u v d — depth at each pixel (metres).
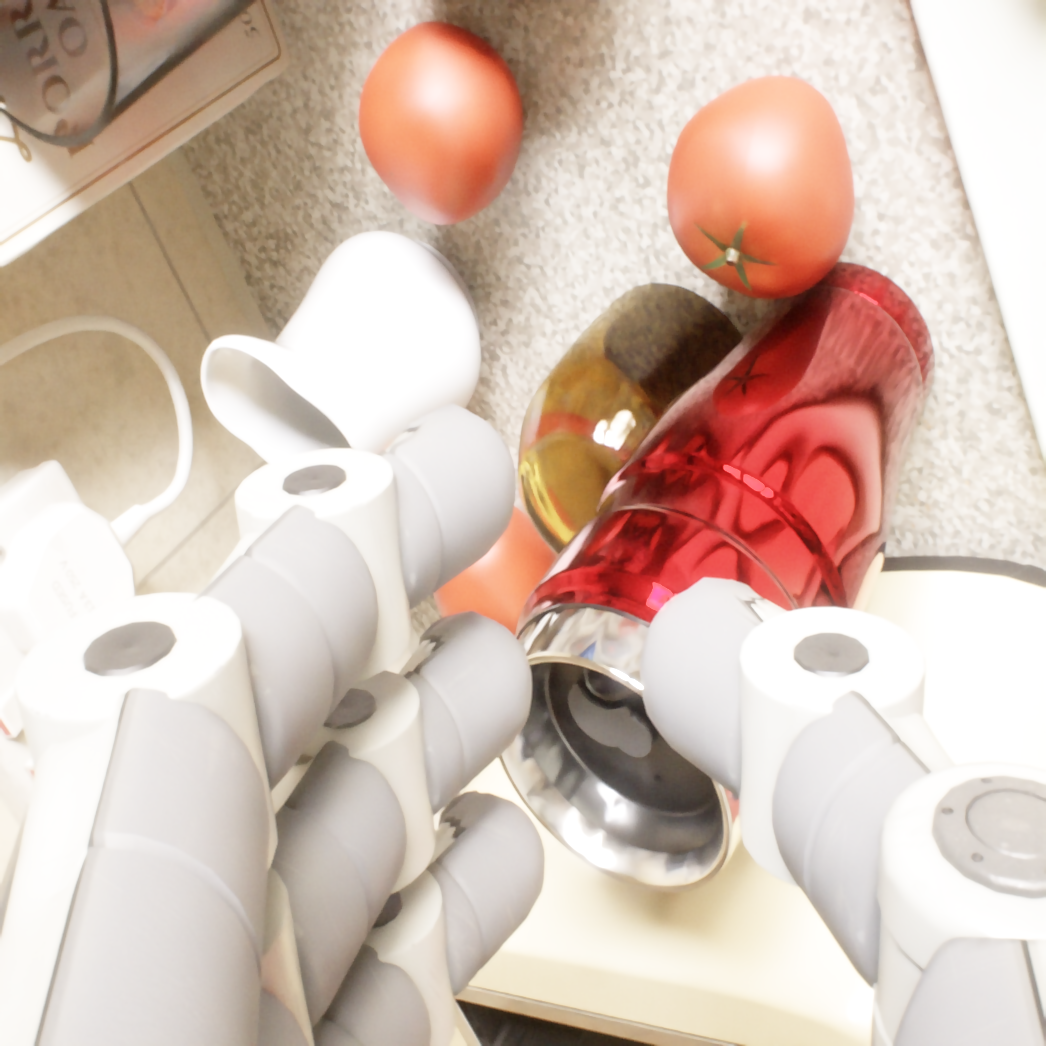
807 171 0.376
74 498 0.517
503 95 0.447
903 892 0.129
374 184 0.542
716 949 0.383
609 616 0.312
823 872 0.149
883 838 0.135
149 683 0.118
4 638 0.491
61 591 0.486
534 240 0.510
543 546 0.579
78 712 0.115
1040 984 0.113
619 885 0.422
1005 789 0.136
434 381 0.517
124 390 0.574
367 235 0.527
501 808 0.204
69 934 0.087
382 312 0.504
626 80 0.448
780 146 0.375
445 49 0.441
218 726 0.117
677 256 0.476
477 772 0.186
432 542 0.166
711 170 0.385
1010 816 0.131
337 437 0.552
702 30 0.422
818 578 0.340
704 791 0.336
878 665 0.166
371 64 0.508
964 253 0.414
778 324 0.408
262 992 0.130
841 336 0.399
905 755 0.147
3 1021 0.085
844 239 0.396
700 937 0.389
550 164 0.486
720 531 0.327
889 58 0.393
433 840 0.179
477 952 0.191
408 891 0.187
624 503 0.348
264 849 0.115
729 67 0.424
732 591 0.189
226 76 0.499
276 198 0.580
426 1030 0.177
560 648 0.310
